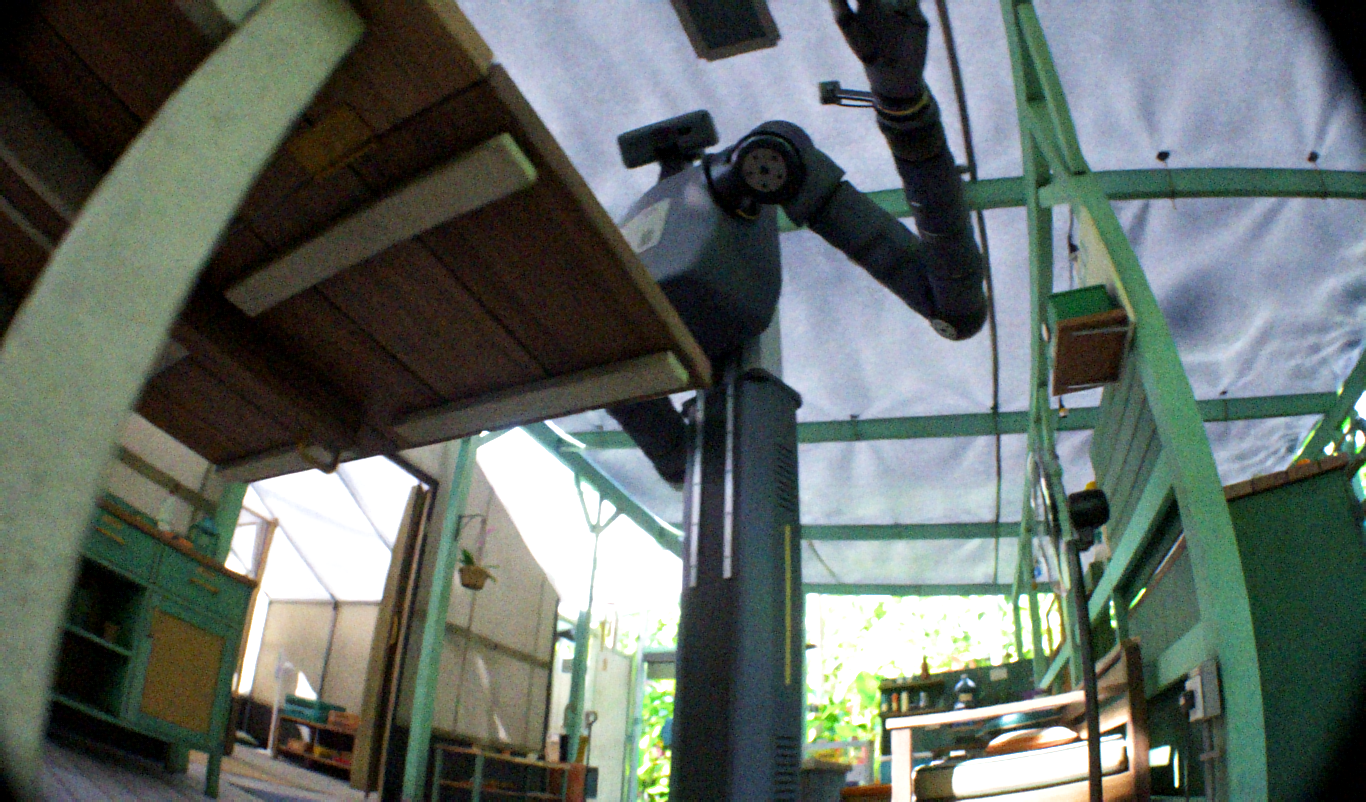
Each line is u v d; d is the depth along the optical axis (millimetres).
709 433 976
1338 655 782
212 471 2670
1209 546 983
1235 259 2202
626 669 7809
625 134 1132
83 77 320
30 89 313
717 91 2264
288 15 268
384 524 5315
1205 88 1626
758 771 686
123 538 1657
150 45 313
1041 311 2586
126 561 1649
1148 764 1233
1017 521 5137
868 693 8872
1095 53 1695
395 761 3272
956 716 1556
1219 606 918
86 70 316
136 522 1712
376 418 730
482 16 2114
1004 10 1593
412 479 4877
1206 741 832
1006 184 2336
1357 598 805
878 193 2593
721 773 703
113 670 1595
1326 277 2015
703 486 938
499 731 4160
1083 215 1439
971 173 2379
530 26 2141
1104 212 1450
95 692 1602
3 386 136
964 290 816
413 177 431
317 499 5384
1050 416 3020
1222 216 2055
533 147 416
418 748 3248
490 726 4093
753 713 723
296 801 2314
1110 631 2380
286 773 3718
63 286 161
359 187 444
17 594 129
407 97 379
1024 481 4212
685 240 895
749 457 900
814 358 3609
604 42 2154
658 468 1153
